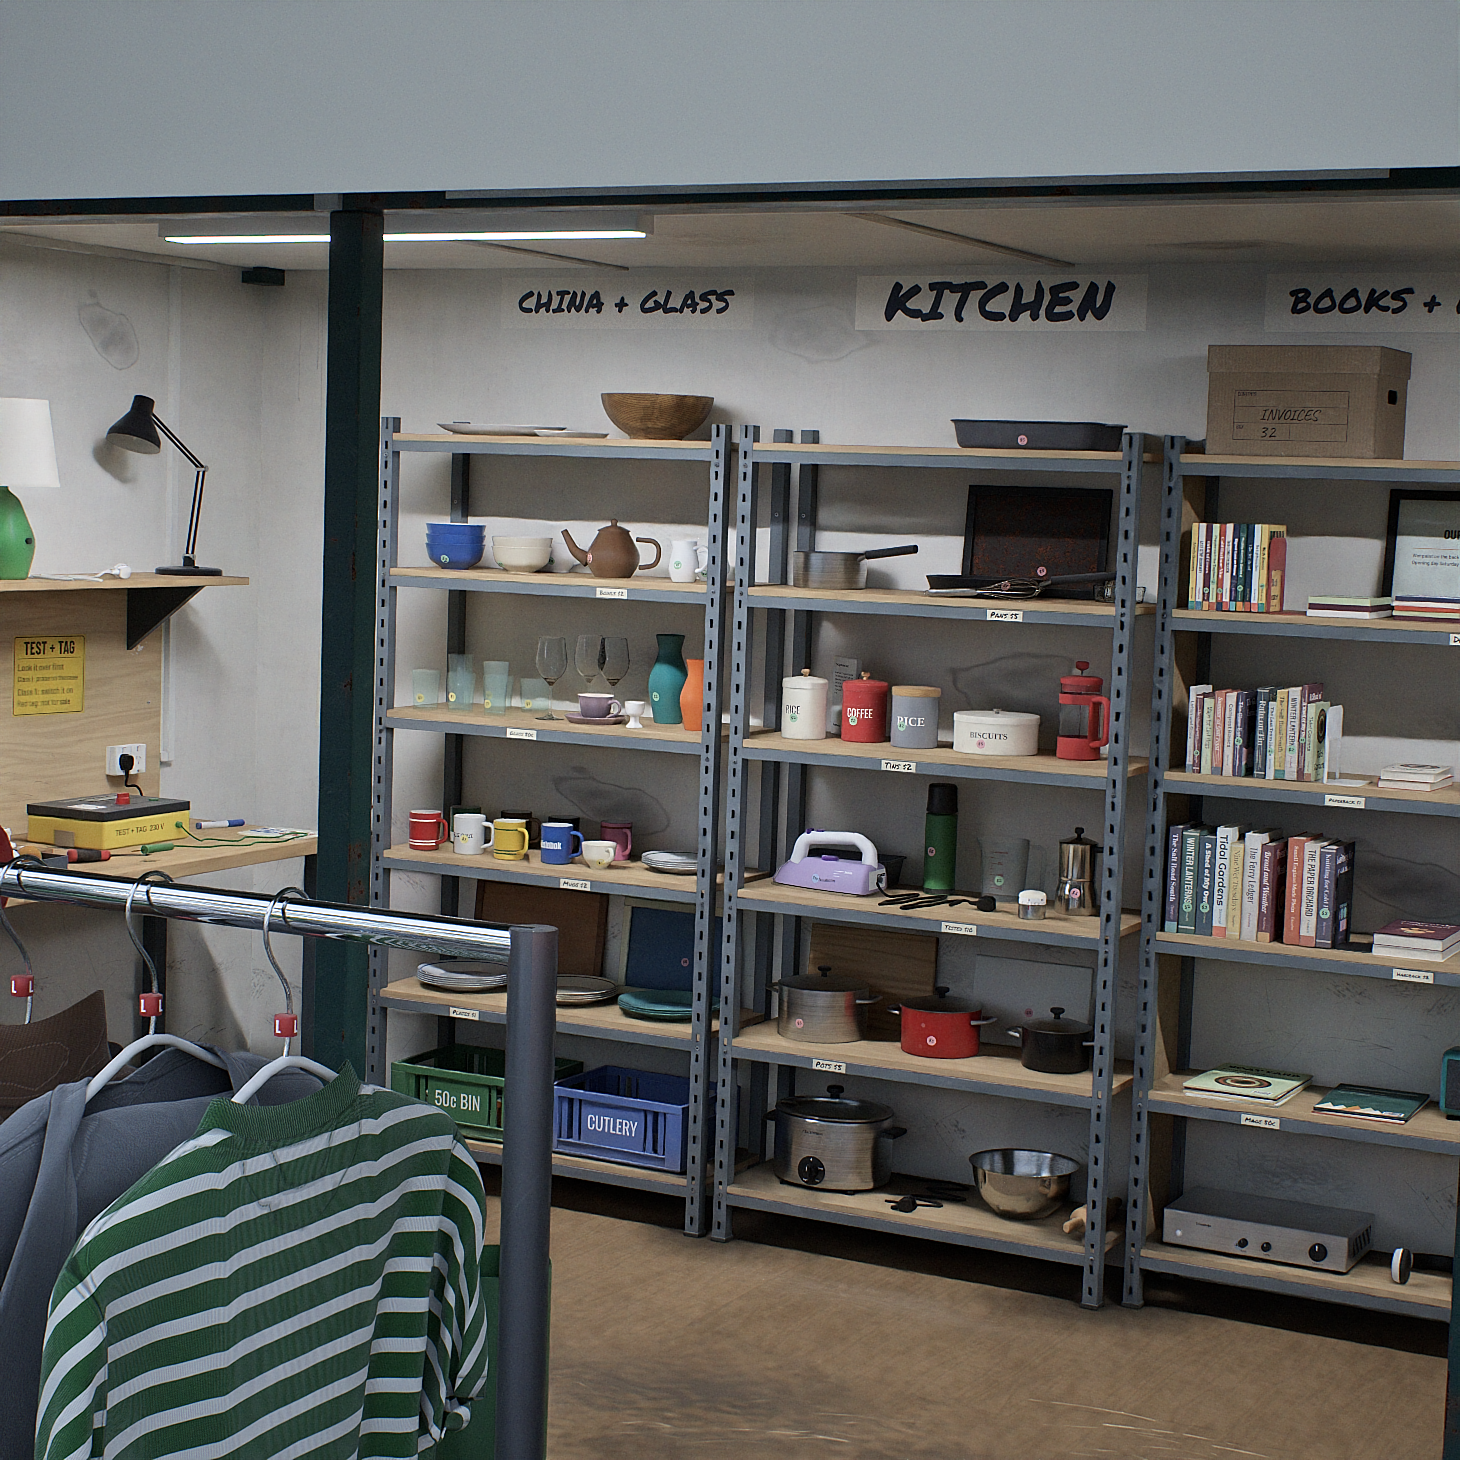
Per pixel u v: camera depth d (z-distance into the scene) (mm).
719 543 6367
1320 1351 5818
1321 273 6024
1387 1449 5228
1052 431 6021
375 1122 1899
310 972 6826
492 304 7036
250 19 1647
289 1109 1810
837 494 6613
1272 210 5000
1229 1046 6244
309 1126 1828
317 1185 1834
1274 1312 6086
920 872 6577
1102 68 1399
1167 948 5983
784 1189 6461
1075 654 6354
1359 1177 6122
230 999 7471
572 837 6743
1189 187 3714
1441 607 5705
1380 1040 6079
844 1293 6114
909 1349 5732
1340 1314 6089
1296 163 1355
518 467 7032
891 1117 6497
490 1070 7135
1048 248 5918
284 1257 1804
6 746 6582
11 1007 6692
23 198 1739
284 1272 1805
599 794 6985
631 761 6934
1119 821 5952
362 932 1770
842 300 6572
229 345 7258
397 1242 1966
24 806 6654
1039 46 1414
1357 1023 6101
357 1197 1881
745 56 1493
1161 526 5925
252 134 1652
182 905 1837
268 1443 1801
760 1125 6788
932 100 1444
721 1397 5390
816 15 1472
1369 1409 5456
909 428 6513
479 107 1575
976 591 6102
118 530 6915
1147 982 6045
